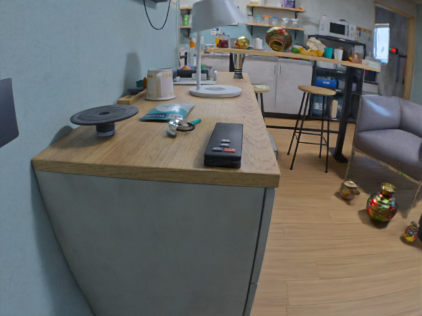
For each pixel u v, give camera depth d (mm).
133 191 428
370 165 2303
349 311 915
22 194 400
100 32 638
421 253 1161
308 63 3214
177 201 428
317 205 1707
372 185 1946
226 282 506
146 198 431
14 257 358
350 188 1705
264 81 3395
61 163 419
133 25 863
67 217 473
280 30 1968
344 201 1743
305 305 984
